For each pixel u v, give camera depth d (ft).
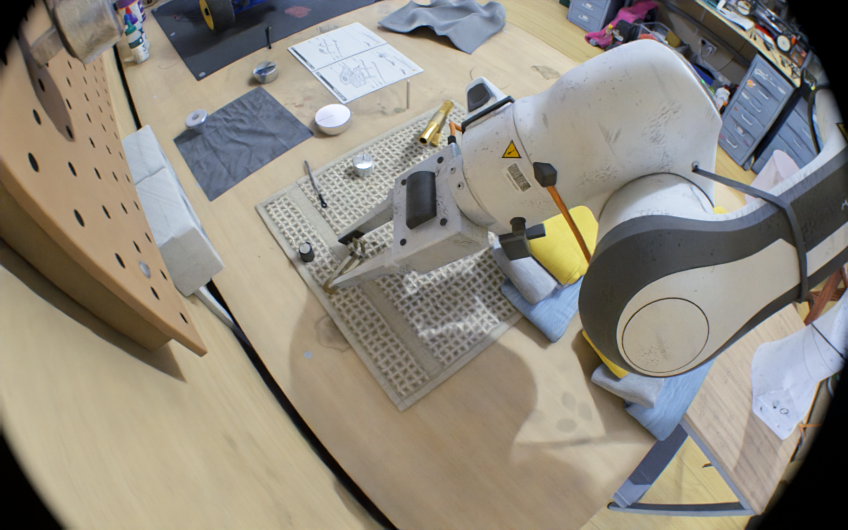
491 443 1.167
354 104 1.903
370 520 1.005
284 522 0.461
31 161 0.204
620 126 0.690
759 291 0.471
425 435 1.181
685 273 0.518
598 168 0.768
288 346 1.314
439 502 1.069
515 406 1.229
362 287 1.421
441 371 1.279
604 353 0.673
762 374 1.606
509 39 2.272
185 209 0.817
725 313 0.499
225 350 1.025
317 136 1.791
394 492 1.084
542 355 1.316
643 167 0.739
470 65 2.096
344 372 1.278
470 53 2.156
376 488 1.089
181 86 2.033
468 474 1.116
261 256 1.481
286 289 1.418
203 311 1.080
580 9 7.319
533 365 1.298
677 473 3.331
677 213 0.594
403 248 1.102
